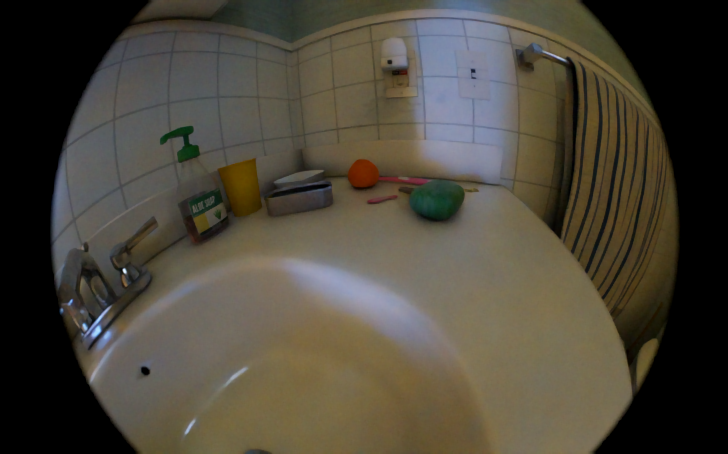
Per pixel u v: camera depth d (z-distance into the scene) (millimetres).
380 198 282
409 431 99
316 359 182
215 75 202
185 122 188
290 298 173
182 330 116
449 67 274
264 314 179
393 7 225
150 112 116
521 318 79
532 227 169
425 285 116
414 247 157
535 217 192
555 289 88
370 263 142
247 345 174
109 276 80
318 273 147
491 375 57
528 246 138
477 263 129
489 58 226
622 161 105
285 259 158
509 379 52
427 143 357
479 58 233
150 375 63
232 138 292
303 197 248
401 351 116
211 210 199
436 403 79
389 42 242
